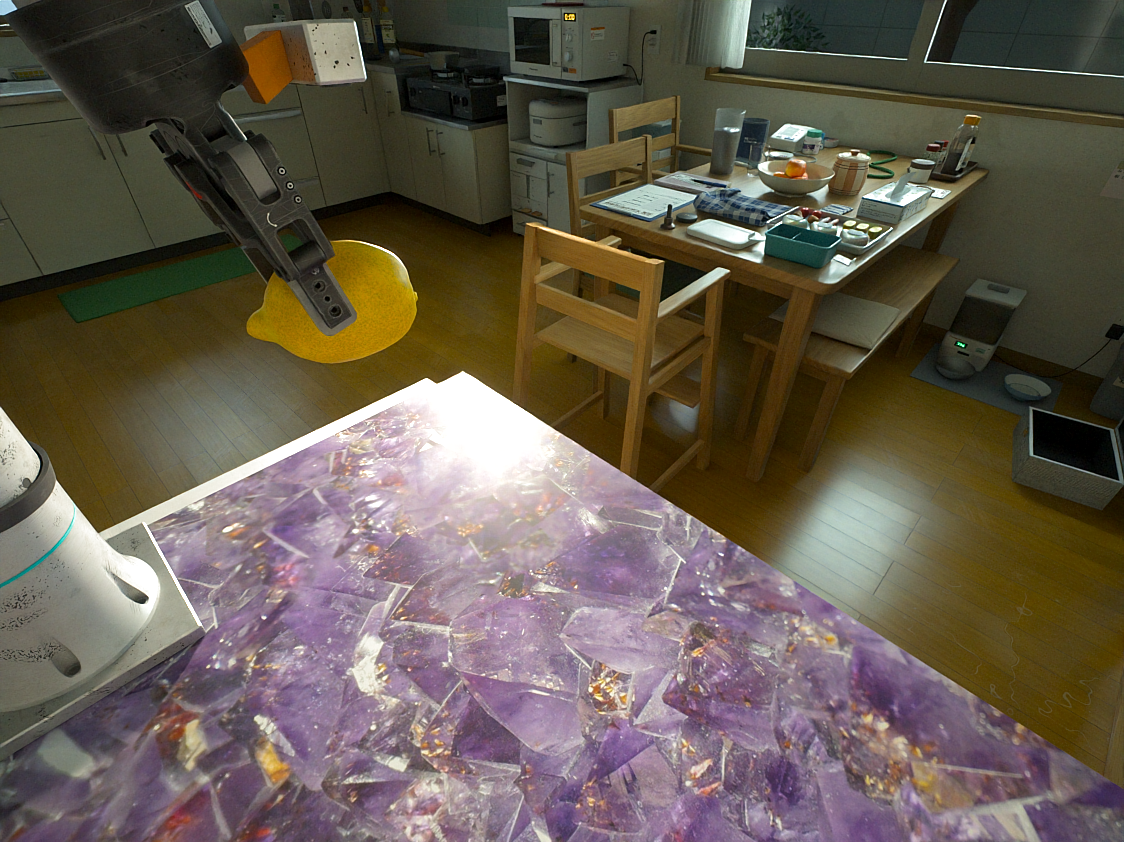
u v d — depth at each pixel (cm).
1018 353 227.6
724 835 41.7
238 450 188.4
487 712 48.7
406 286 34.6
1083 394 214.6
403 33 400.9
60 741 46.8
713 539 63.8
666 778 44.7
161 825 42.2
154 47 22.4
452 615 56.1
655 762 45.6
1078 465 181.9
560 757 45.9
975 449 189.3
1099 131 185.2
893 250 218.3
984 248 220.7
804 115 244.3
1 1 277.5
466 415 82.0
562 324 150.2
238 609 56.6
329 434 79.0
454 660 52.4
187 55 23.2
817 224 149.2
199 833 41.8
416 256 321.0
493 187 331.3
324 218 371.3
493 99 309.1
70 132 262.4
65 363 231.0
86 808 43.0
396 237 344.7
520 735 47.2
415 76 334.8
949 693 50.1
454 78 326.0
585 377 223.3
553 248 128.7
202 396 212.8
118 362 231.6
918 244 235.8
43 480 44.3
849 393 214.9
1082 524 163.2
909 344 230.0
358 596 57.9
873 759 45.8
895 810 43.0
